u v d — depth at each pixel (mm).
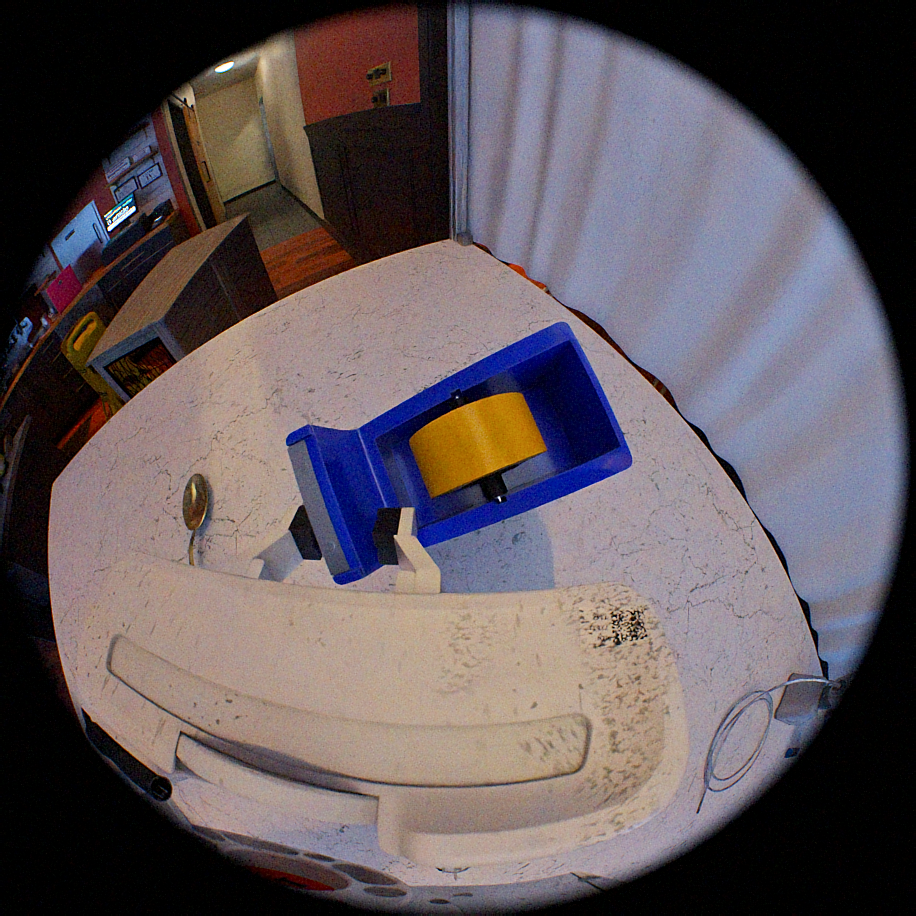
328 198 1882
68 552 293
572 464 145
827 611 205
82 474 378
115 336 706
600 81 171
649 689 52
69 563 283
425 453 121
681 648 271
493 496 131
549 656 67
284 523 118
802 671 198
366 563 118
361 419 419
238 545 337
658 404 433
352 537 117
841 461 174
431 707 57
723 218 202
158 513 350
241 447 402
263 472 384
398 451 173
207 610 71
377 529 117
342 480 127
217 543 336
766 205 139
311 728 51
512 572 328
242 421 423
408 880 123
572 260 460
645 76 117
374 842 162
